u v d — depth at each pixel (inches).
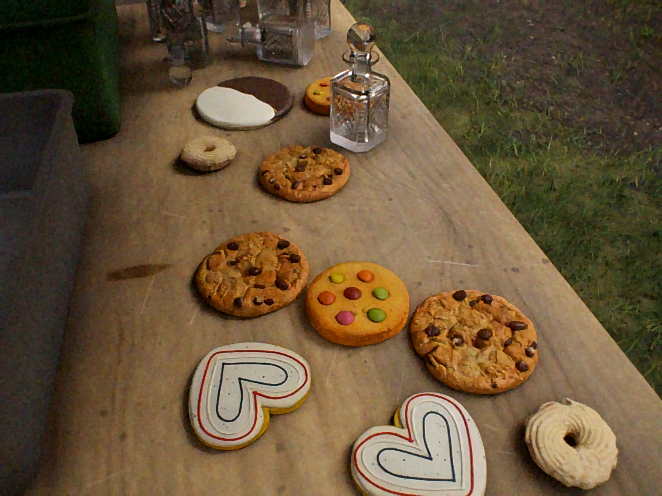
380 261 19.74
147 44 34.52
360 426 14.94
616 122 45.84
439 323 17.01
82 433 14.84
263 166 23.54
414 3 67.54
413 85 50.36
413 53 56.32
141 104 28.64
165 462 14.22
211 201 22.43
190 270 19.47
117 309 18.14
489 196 22.53
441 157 24.70
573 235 35.20
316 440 14.65
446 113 47.01
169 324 17.65
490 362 15.92
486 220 21.39
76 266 19.33
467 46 57.40
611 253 33.92
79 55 22.96
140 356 16.72
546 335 17.19
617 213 36.79
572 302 18.21
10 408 12.60
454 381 15.58
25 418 13.41
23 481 13.23
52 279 16.55
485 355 16.10
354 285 18.06
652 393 15.61
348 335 16.67
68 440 14.69
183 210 22.01
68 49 22.66
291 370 15.90
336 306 17.41
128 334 17.36
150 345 17.03
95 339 17.22
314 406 15.41
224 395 15.30
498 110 47.37
